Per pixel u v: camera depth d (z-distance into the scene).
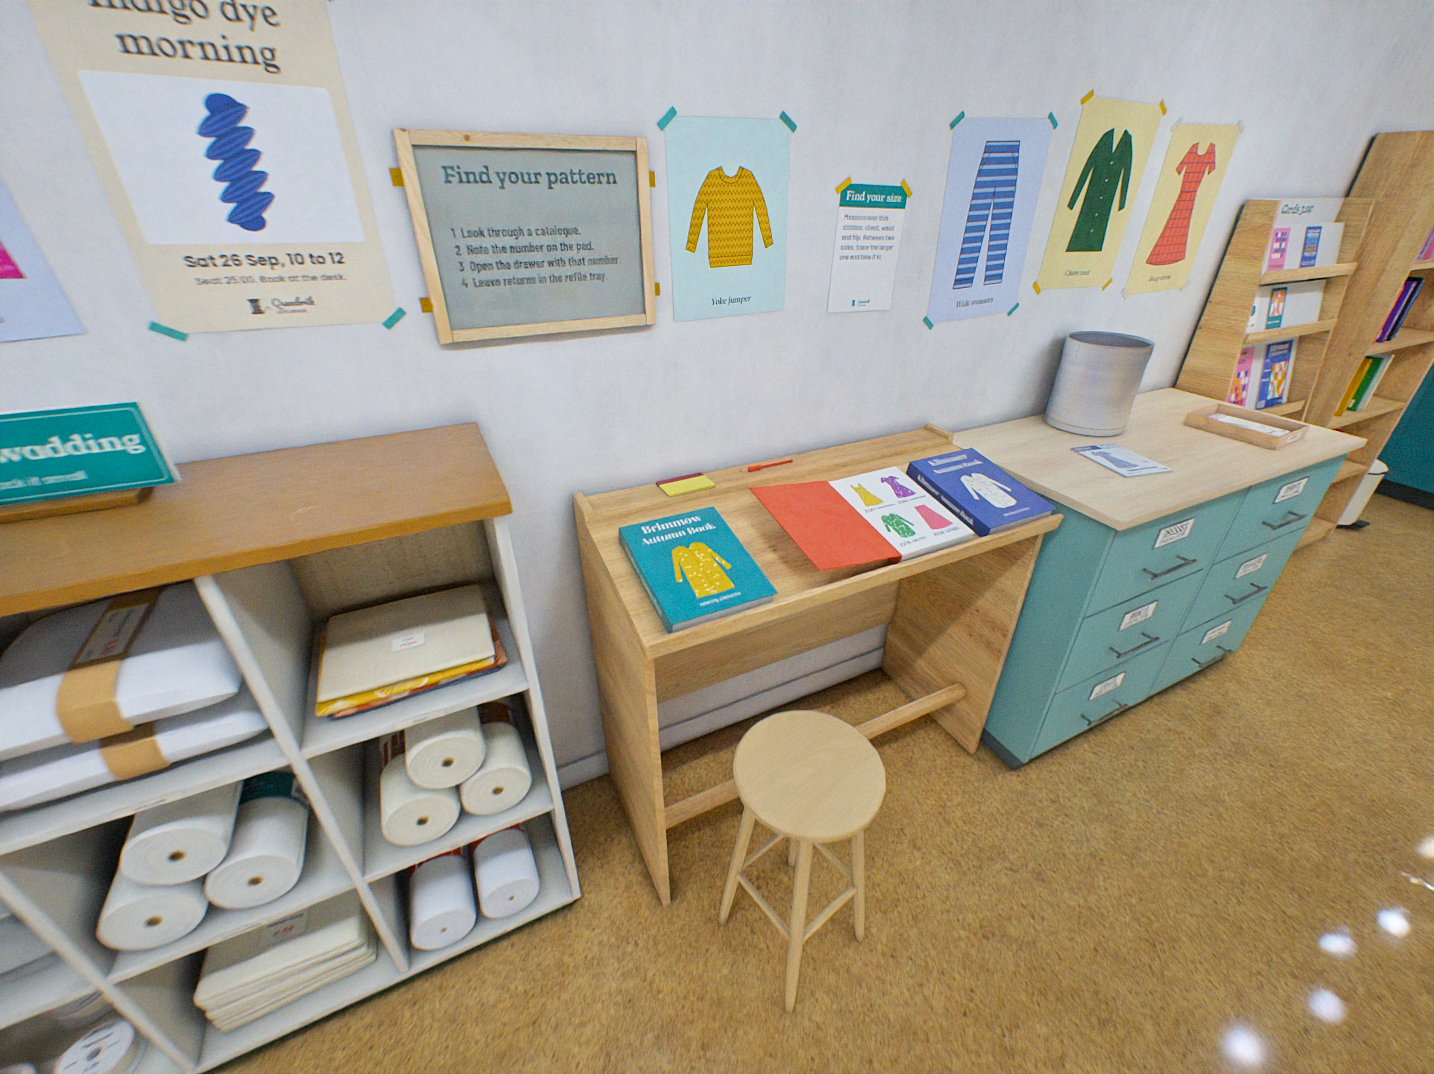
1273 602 2.861
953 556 1.459
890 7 1.330
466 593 1.342
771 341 1.572
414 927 1.399
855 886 1.456
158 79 0.903
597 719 1.902
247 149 0.979
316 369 1.156
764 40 1.247
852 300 1.623
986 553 1.830
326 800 1.122
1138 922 1.619
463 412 1.311
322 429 1.206
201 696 0.938
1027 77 1.560
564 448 1.451
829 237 1.513
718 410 1.594
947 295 1.763
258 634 0.988
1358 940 1.583
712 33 1.200
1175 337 2.373
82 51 0.860
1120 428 1.993
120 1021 1.287
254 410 1.141
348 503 0.976
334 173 1.040
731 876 1.492
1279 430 1.999
